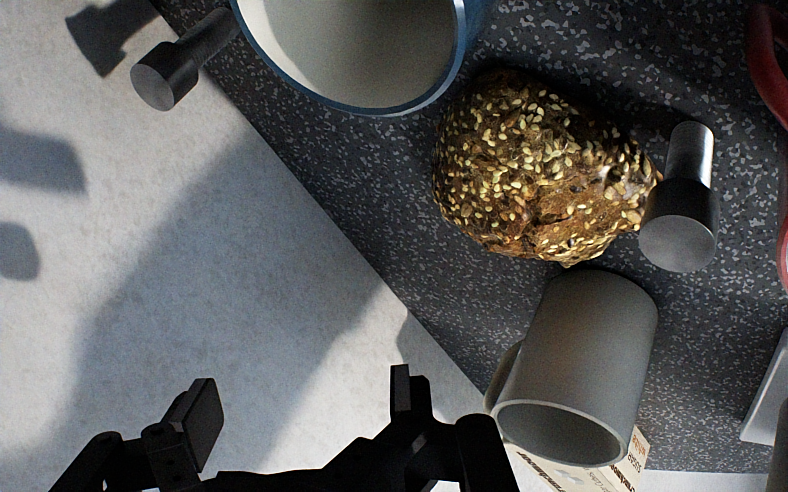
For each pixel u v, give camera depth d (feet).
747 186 0.771
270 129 1.204
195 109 1.135
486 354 1.489
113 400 0.953
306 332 1.276
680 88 0.720
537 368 0.958
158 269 1.050
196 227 1.116
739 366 1.066
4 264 0.840
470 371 1.599
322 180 1.254
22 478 0.804
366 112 0.605
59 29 0.932
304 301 1.281
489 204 0.874
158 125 1.074
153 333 1.027
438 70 0.579
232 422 1.120
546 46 0.780
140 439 0.610
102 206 0.981
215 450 1.083
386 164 1.125
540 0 0.730
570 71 0.791
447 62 0.568
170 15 1.070
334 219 1.344
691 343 1.089
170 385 1.037
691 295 0.994
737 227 0.833
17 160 0.870
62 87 0.936
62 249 0.920
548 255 0.919
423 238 1.245
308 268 1.298
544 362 0.958
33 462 0.825
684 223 0.619
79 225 0.947
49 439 0.854
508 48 0.812
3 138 0.852
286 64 0.621
